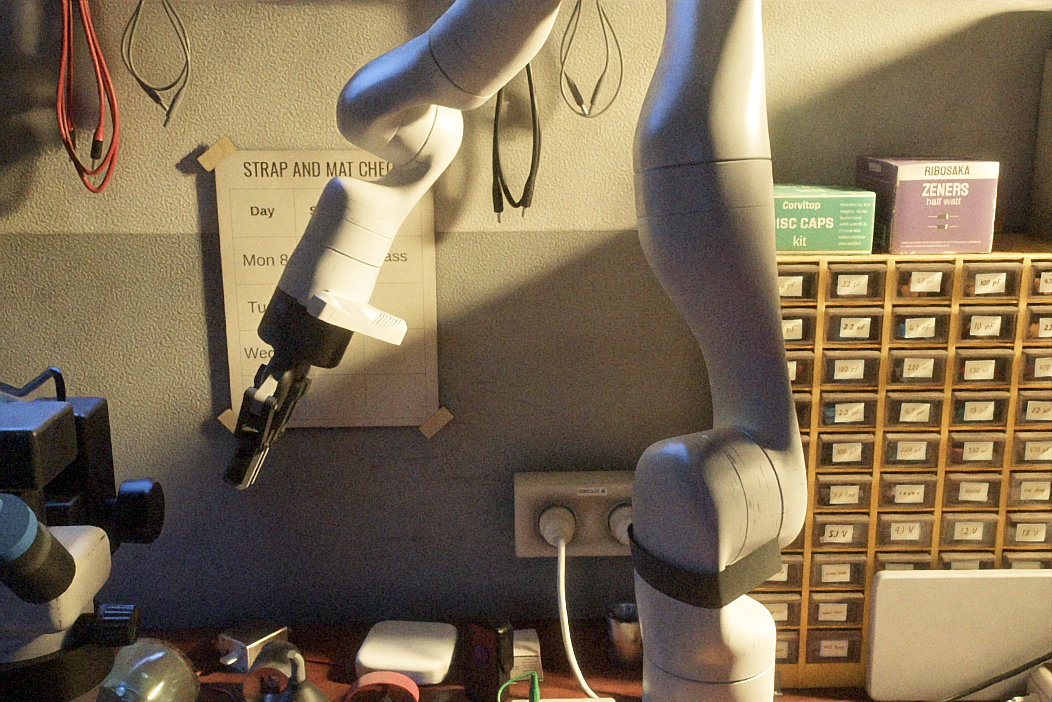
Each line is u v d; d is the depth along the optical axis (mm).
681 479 721
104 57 1057
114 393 1132
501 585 1198
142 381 1130
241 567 1181
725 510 713
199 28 1054
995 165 974
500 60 826
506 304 1127
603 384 1150
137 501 734
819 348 990
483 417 1153
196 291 1111
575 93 1062
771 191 735
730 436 752
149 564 1176
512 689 1066
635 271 1124
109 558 693
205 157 1076
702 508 713
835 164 1107
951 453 1025
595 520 1131
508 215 1106
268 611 1194
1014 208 1125
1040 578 1022
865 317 1033
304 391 961
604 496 1126
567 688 1068
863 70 1087
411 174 930
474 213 1104
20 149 1073
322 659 1122
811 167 1107
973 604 1026
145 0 1046
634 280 1126
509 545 1187
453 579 1194
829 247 985
